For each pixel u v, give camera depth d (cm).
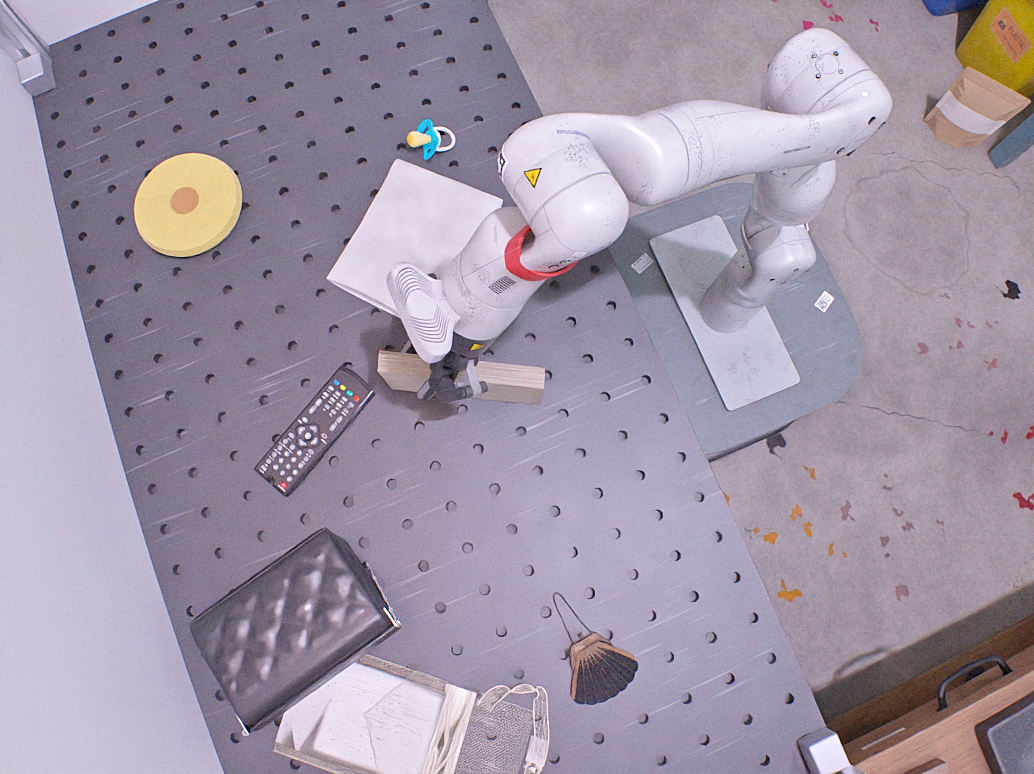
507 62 98.7
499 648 82.1
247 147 95.4
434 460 86.7
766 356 133.2
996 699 97.5
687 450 87.4
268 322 90.1
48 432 71.6
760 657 82.2
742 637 82.6
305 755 79.1
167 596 82.7
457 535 84.8
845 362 134.2
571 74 180.9
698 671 81.8
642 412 88.3
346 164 95.0
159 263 91.7
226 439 86.9
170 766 68.2
